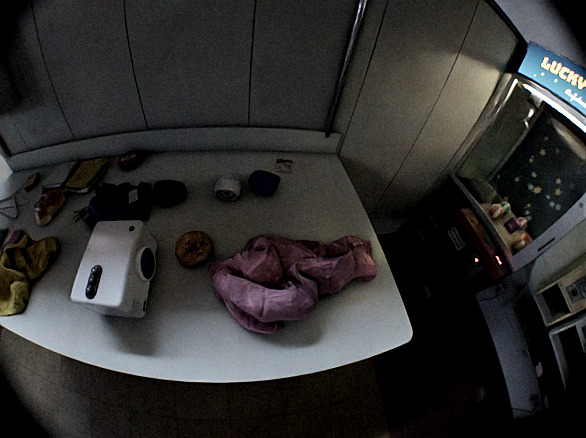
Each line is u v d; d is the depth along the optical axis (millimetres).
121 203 443
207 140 682
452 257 984
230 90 575
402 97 654
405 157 910
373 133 782
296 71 558
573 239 448
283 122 700
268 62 524
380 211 1264
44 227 360
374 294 430
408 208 1298
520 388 499
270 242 387
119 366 232
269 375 292
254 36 455
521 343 660
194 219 502
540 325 533
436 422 631
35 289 244
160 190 483
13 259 217
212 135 670
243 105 625
